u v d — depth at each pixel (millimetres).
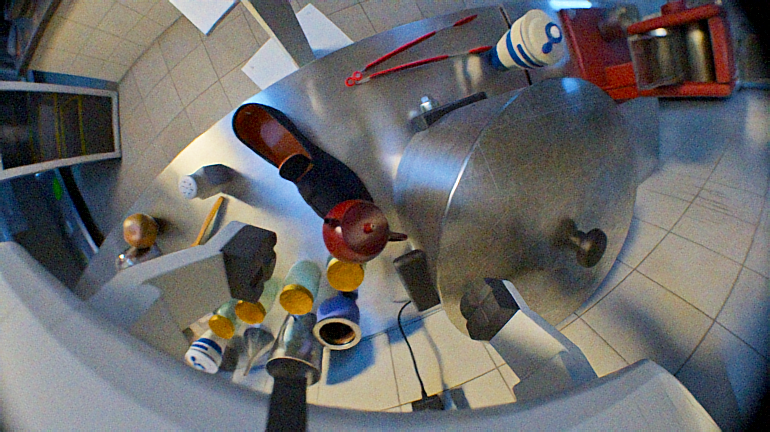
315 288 450
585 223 151
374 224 269
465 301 73
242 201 372
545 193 138
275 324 485
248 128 296
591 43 267
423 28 285
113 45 513
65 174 867
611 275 305
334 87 316
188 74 848
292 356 342
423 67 311
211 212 361
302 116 329
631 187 149
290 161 251
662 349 140
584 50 276
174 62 802
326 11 820
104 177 963
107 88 743
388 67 309
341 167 324
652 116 339
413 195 238
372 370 426
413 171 252
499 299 58
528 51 209
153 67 782
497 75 318
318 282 445
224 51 836
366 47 294
